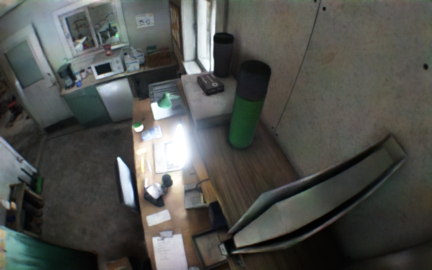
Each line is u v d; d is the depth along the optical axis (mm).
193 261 927
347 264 253
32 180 1763
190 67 1678
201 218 1143
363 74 212
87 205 1745
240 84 361
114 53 2133
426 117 115
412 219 128
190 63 1739
